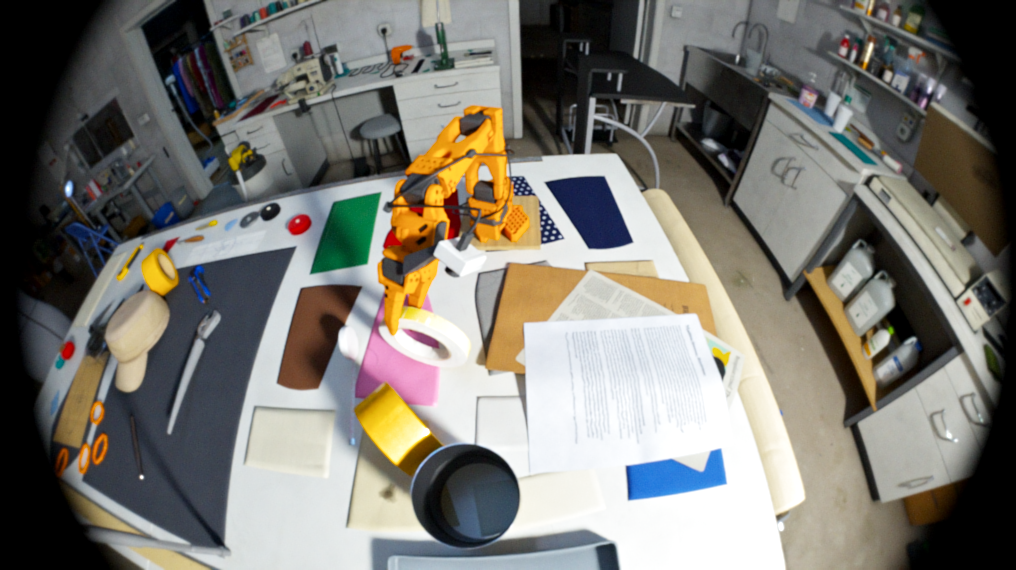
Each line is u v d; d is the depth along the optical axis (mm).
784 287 1616
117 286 606
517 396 435
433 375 457
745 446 360
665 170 2374
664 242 610
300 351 481
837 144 1018
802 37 1381
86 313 527
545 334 485
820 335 1388
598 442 387
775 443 388
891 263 1131
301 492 340
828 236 1196
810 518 825
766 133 1539
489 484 361
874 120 1061
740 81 1603
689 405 397
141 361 422
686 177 2317
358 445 390
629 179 746
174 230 753
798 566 704
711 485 334
